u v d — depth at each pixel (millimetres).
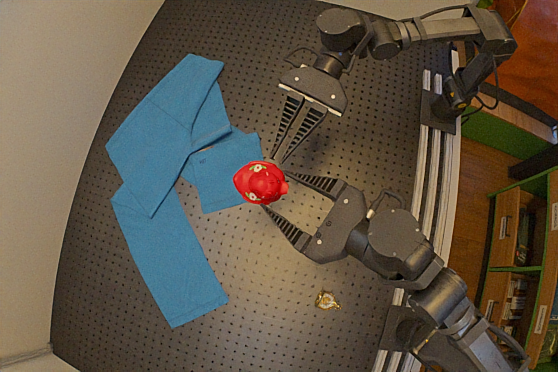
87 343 718
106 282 767
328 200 826
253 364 725
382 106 892
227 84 905
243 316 756
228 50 936
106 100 882
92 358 707
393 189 834
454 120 853
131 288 766
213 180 824
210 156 831
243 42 944
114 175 840
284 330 748
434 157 835
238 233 805
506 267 1246
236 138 847
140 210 812
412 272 297
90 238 795
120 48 859
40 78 555
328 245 415
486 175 1618
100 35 733
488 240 1496
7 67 430
